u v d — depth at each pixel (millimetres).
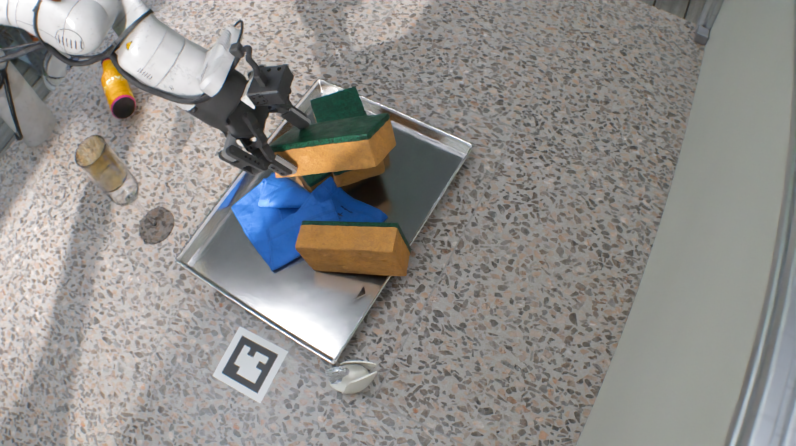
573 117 977
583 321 816
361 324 834
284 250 879
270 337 832
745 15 686
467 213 905
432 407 775
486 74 1029
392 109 971
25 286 889
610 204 898
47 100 1093
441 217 904
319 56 1073
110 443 762
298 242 809
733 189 493
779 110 413
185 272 886
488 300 840
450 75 1032
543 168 934
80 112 1064
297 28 1114
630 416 528
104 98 1074
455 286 853
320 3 1144
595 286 839
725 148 586
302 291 861
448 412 771
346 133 690
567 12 1098
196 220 927
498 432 754
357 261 818
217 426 774
